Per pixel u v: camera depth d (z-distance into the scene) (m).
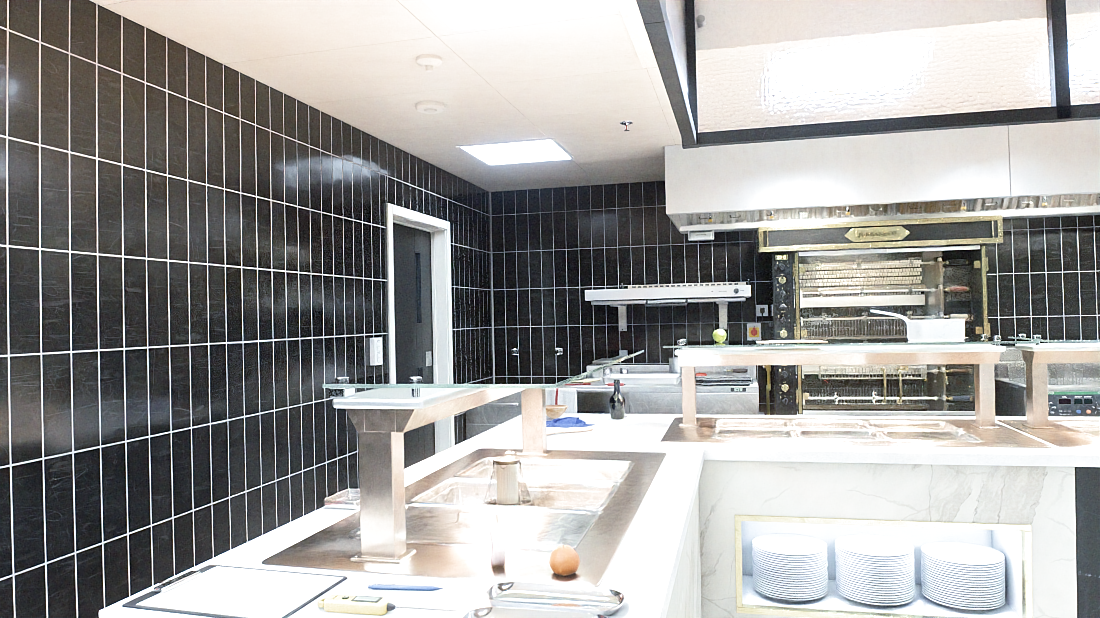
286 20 2.546
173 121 2.687
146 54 2.565
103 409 2.356
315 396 3.556
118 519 2.400
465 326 5.540
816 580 2.704
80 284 2.284
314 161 3.598
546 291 6.026
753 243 5.631
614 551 1.544
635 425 3.331
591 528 1.716
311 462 3.507
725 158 4.518
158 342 2.593
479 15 2.539
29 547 2.088
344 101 3.514
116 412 2.406
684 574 1.992
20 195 2.092
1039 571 2.458
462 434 5.419
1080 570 2.427
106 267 2.383
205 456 2.808
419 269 5.034
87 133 2.321
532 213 6.062
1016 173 4.123
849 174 4.342
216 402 2.877
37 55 2.151
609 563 1.472
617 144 4.538
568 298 5.981
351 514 1.884
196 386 2.772
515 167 5.168
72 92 2.268
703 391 5.027
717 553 2.719
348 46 2.807
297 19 2.541
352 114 3.740
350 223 3.922
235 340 2.997
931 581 2.660
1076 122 4.050
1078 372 4.866
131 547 2.448
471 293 5.679
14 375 2.061
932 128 2.541
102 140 2.377
